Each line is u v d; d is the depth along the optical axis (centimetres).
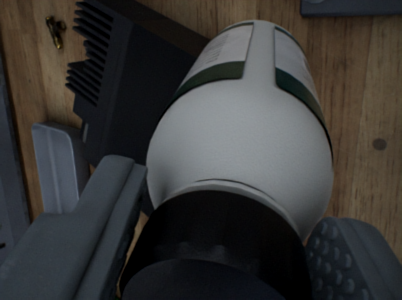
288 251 6.2
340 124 27.1
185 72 29.0
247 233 6.1
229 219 6.3
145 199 36.4
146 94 32.5
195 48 29.6
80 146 48.6
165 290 6.3
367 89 25.3
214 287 5.9
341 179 28.1
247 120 8.6
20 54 55.7
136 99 33.5
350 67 25.7
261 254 5.8
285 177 8.0
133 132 35.0
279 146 8.3
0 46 59.3
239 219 6.4
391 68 24.0
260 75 10.4
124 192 6.9
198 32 33.3
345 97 26.4
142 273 6.2
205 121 8.9
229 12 30.7
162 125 10.1
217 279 5.8
